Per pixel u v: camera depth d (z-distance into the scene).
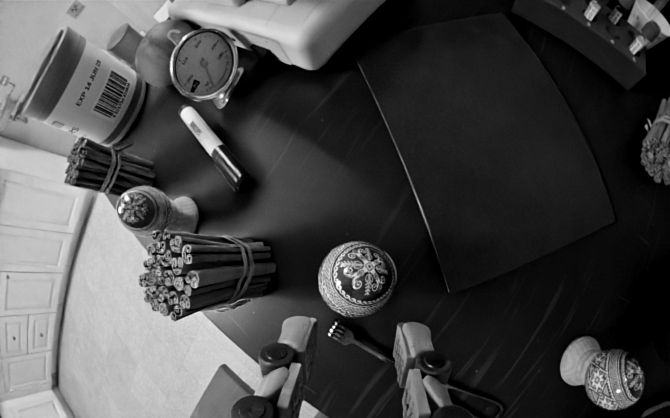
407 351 0.096
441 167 0.202
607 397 0.109
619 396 0.101
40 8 0.615
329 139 0.232
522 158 0.189
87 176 0.187
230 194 0.249
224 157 0.233
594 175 0.173
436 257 0.208
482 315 0.197
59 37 0.145
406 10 0.228
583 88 0.185
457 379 0.197
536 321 0.187
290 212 0.235
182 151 0.267
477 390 0.192
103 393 1.460
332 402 0.216
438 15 0.221
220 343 1.243
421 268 0.210
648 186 0.164
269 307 0.232
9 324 1.031
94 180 0.203
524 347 0.187
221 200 0.250
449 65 0.206
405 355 0.095
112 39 1.221
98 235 1.525
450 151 0.202
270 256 0.231
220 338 1.245
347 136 0.229
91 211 1.572
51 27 0.794
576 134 0.178
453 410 0.067
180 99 0.277
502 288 0.196
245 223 0.243
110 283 1.460
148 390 1.342
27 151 1.071
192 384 1.269
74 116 0.210
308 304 0.226
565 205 0.179
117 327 1.426
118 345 1.419
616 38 0.144
